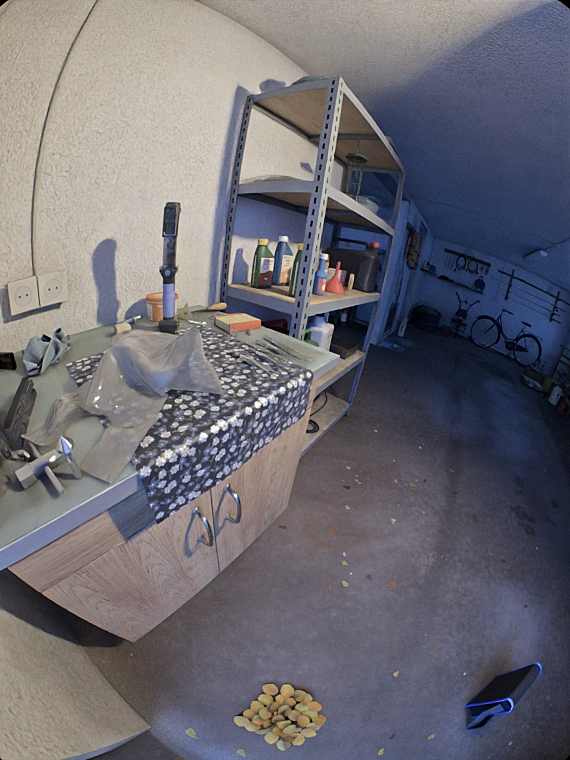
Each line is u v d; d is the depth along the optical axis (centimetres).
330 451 162.0
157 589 47.9
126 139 46.3
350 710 40.4
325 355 69.8
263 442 52.8
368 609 78.2
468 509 124.9
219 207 85.4
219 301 107.2
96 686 28.1
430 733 24.0
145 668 46.0
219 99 57.9
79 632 47.8
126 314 75.5
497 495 133.7
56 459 25.3
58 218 44.4
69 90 23.4
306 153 104.7
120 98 36.0
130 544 36.4
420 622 70.5
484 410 237.5
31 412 32.4
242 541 79.7
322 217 72.7
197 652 57.1
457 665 48.9
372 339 360.6
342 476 144.5
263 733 32.1
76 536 26.4
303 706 41.8
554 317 394.6
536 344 443.4
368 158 113.7
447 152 120.9
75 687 20.4
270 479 76.5
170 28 25.4
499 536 105.2
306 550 102.3
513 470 155.8
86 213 50.3
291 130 89.7
